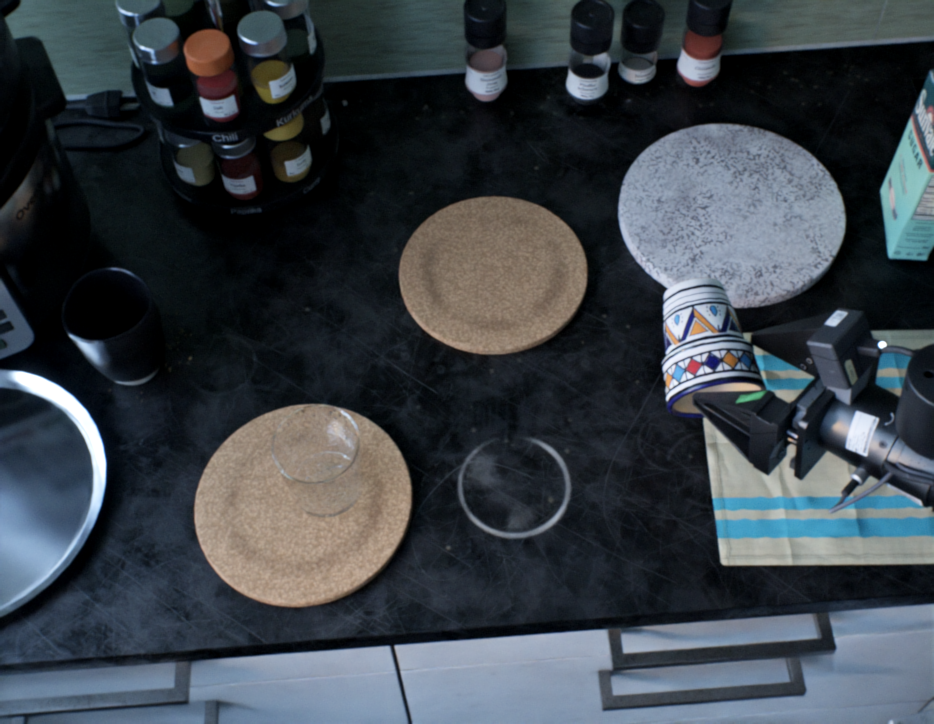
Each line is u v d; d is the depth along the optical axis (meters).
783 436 0.900
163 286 1.218
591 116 1.326
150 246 1.246
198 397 1.148
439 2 1.281
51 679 1.116
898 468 0.861
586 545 1.059
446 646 1.116
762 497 1.078
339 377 1.156
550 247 1.220
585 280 1.197
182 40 1.106
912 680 1.317
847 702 1.374
